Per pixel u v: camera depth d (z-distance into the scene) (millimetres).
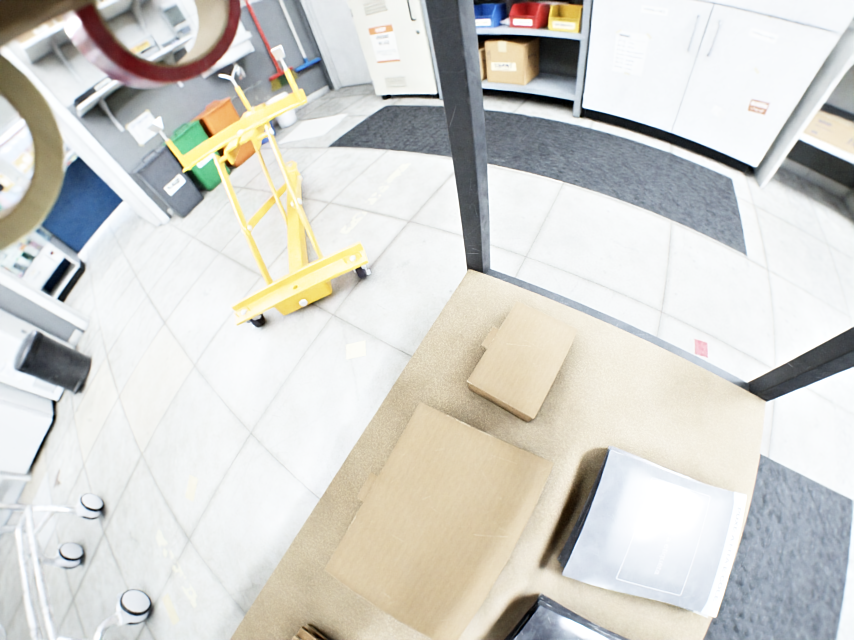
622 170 1008
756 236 748
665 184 937
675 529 280
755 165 816
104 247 2043
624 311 731
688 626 230
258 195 1424
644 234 839
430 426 371
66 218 1769
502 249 903
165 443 793
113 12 652
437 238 972
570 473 393
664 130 1056
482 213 463
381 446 466
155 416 856
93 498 677
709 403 383
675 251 787
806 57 394
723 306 667
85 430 909
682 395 403
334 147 1507
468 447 350
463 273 884
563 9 923
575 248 858
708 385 396
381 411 495
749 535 387
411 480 343
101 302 1442
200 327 1014
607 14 722
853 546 267
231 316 999
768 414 498
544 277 827
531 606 304
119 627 466
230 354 913
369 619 332
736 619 306
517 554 353
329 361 825
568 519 362
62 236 1794
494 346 465
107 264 1754
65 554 532
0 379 733
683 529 276
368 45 1399
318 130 1722
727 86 663
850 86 433
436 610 261
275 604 353
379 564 297
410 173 1199
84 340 1287
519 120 1312
